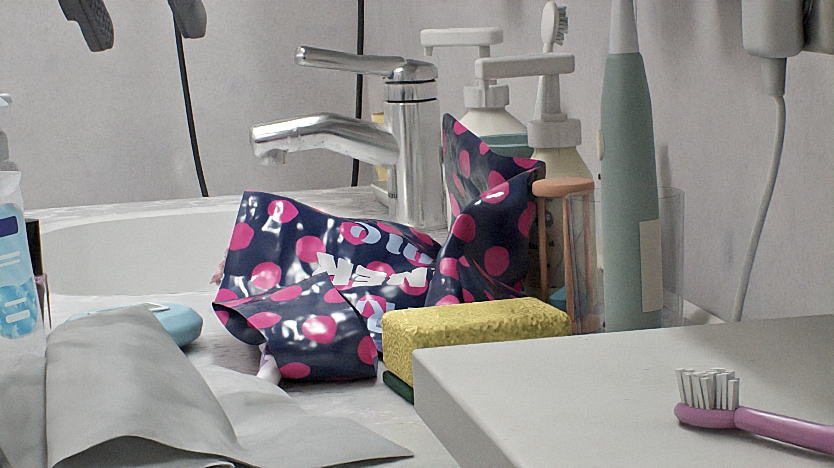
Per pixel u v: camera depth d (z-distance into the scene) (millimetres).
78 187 2471
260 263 1329
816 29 952
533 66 1341
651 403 691
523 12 1740
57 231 1915
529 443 646
